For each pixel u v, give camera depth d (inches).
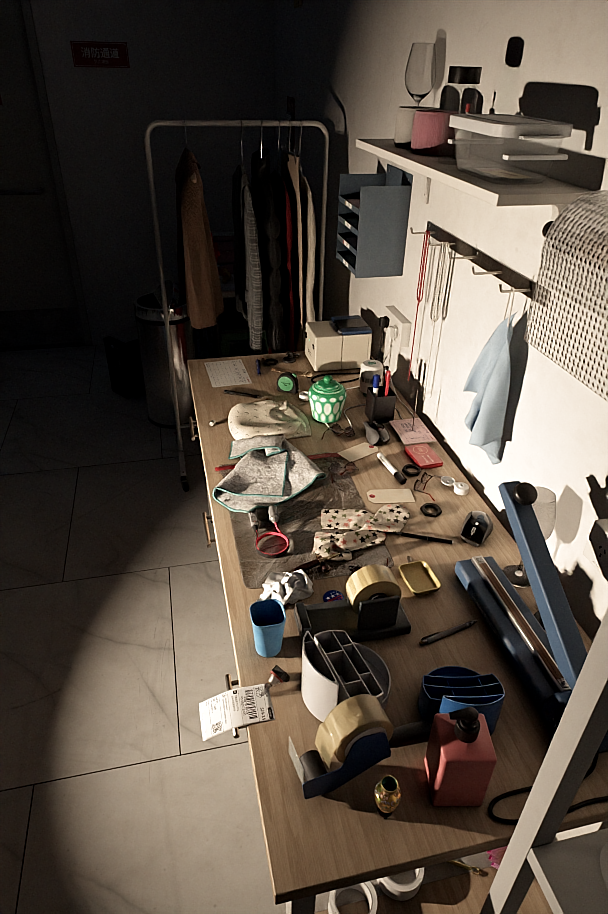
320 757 38.36
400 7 71.66
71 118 138.47
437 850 34.96
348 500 62.45
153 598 90.24
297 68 121.23
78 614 87.39
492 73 54.45
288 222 90.32
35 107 137.58
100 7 129.05
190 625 86.11
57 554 97.72
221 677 79.02
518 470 57.28
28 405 138.54
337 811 36.66
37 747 70.58
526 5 48.73
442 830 35.87
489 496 63.29
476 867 53.74
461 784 35.60
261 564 54.28
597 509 46.85
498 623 47.15
